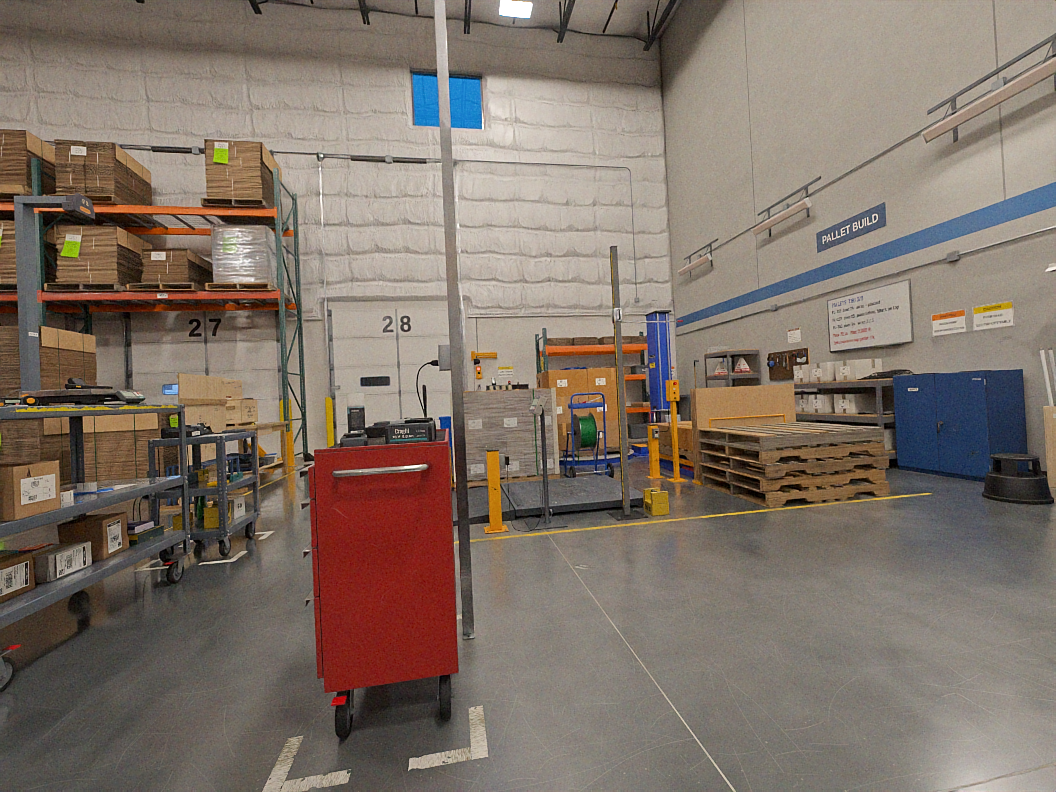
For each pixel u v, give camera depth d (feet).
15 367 20.758
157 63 30.110
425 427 4.987
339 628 4.623
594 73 35.557
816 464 12.931
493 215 33.939
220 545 10.557
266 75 31.231
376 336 32.369
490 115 34.015
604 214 35.380
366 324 32.263
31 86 28.873
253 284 26.484
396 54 32.967
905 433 16.723
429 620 4.782
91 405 7.178
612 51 35.941
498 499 11.665
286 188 28.529
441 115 6.643
